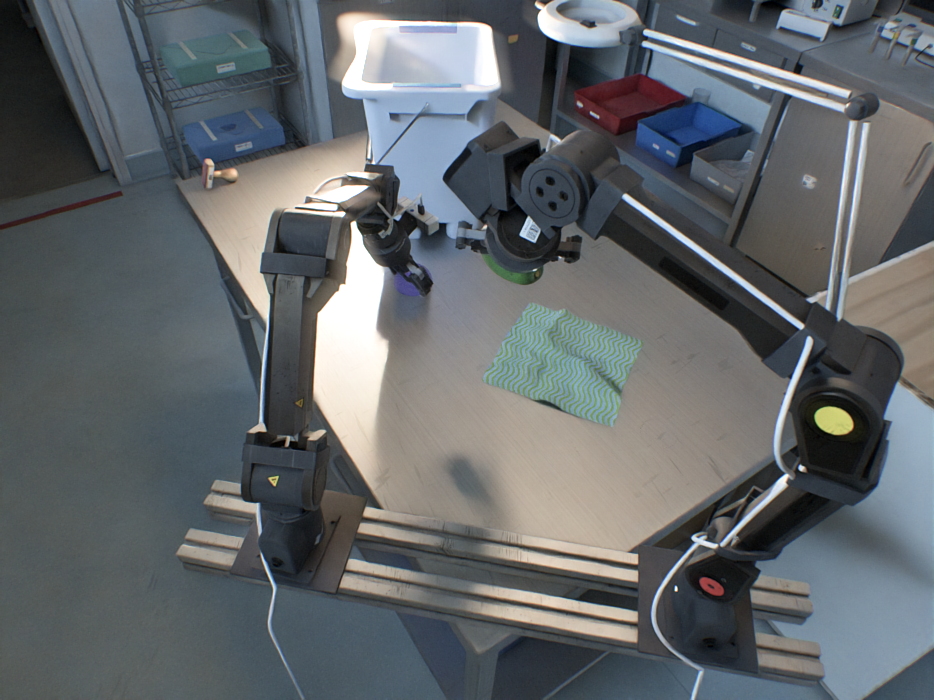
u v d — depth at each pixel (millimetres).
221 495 905
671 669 1669
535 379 1113
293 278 718
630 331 1209
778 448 486
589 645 801
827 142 2272
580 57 4076
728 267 508
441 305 1244
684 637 761
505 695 1357
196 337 2459
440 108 1147
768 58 2337
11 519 1907
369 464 989
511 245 603
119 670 1626
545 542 862
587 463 1001
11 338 2427
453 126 1199
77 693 1585
